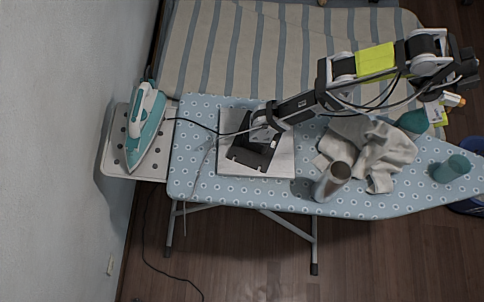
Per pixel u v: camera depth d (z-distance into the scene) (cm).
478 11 260.3
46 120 87.6
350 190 118.4
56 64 89.6
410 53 81.4
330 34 188.2
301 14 192.2
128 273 195.8
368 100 170.3
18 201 78.6
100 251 148.6
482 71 242.2
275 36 183.4
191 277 195.2
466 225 205.5
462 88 88.8
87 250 131.1
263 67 176.8
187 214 207.4
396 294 192.3
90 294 141.0
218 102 129.9
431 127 166.3
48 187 92.8
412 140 122.1
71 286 118.3
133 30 163.1
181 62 177.7
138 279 194.8
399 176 120.1
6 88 69.4
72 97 101.9
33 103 80.4
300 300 191.2
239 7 190.0
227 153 121.2
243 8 189.8
